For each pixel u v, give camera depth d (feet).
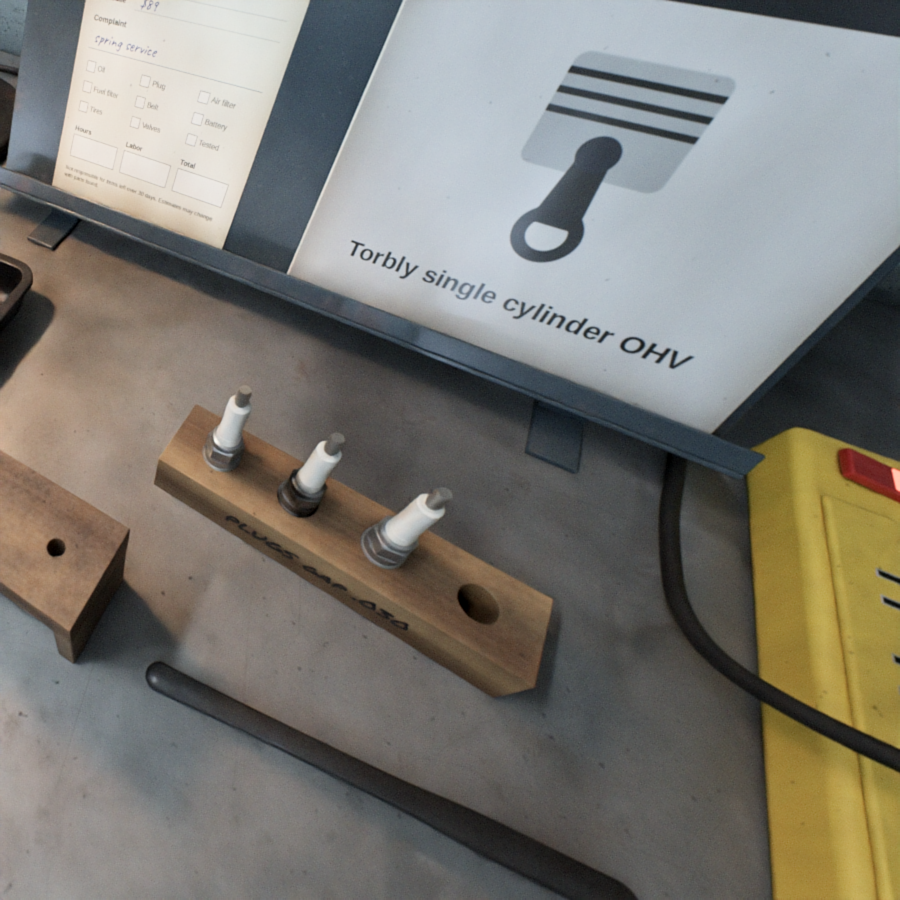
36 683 0.837
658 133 0.834
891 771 0.646
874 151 0.738
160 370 1.173
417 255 1.049
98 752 0.783
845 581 0.769
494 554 0.923
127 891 0.697
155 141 1.264
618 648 0.835
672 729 0.773
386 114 0.997
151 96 1.234
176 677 0.812
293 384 1.139
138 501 1.002
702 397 0.913
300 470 0.834
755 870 0.686
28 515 0.769
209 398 1.127
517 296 0.993
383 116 1.000
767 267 0.825
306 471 0.809
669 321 0.901
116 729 0.798
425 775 0.754
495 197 0.959
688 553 0.912
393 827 0.723
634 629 0.849
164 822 0.735
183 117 1.214
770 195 0.799
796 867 0.654
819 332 0.847
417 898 0.683
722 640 0.836
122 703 0.817
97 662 0.851
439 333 1.012
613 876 0.688
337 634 0.861
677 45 0.794
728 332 0.871
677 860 0.694
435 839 0.715
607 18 0.819
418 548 0.837
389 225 1.055
